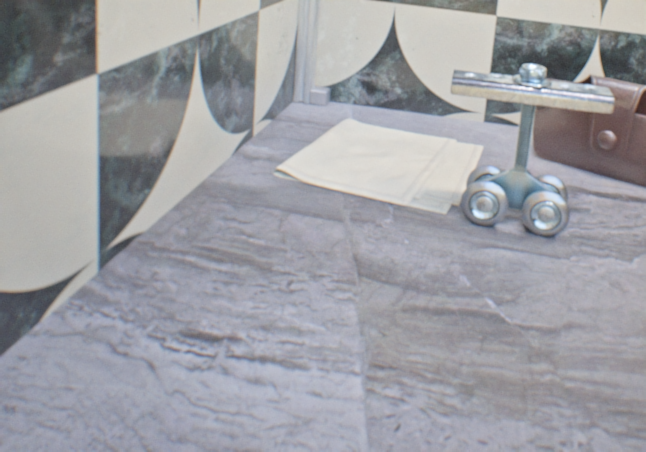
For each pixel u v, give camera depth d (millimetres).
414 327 372
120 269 396
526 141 494
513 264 450
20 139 312
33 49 313
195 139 500
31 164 322
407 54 733
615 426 316
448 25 722
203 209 478
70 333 338
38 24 314
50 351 324
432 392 325
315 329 362
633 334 388
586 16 707
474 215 496
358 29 733
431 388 327
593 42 712
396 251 450
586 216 535
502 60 725
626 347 376
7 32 295
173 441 281
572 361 359
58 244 350
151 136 434
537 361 356
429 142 648
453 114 742
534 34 716
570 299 417
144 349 332
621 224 528
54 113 334
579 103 474
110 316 354
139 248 420
